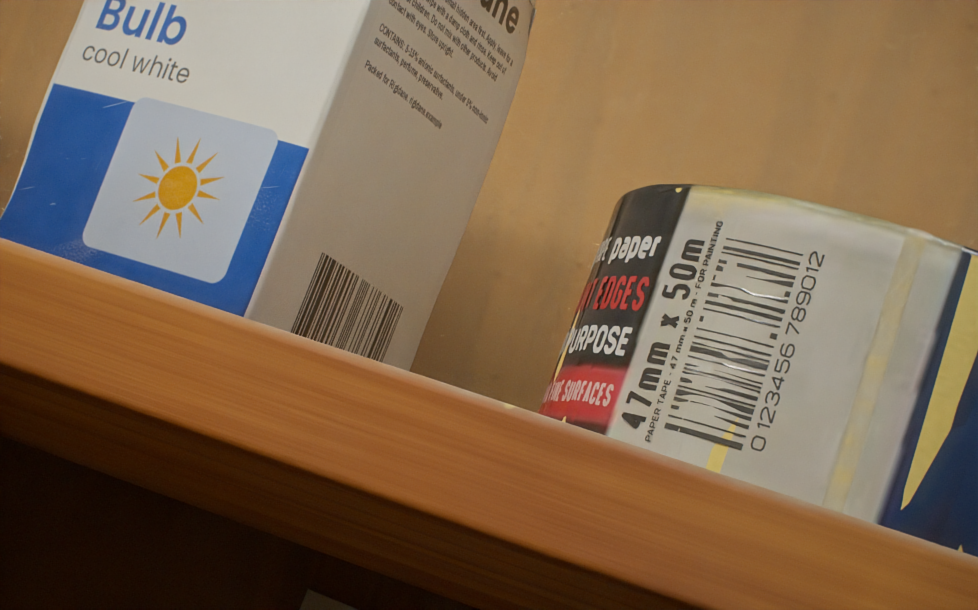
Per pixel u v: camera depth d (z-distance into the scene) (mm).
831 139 537
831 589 308
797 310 362
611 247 398
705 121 547
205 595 553
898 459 353
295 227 427
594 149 553
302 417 335
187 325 344
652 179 547
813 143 538
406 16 441
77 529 566
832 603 308
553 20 564
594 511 320
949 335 356
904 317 357
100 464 527
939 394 354
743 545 313
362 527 397
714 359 366
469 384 547
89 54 453
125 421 359
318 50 432
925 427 354
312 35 433
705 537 315
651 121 551
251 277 423
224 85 437
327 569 546
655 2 558
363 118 437
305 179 427
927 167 530
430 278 470
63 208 445
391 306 460
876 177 532
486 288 552
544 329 545
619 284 388
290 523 471
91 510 566
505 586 410
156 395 342
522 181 556
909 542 307
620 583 317
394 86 443
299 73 432
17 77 602
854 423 355
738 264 369
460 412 329
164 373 343
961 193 526
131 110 444
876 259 360
